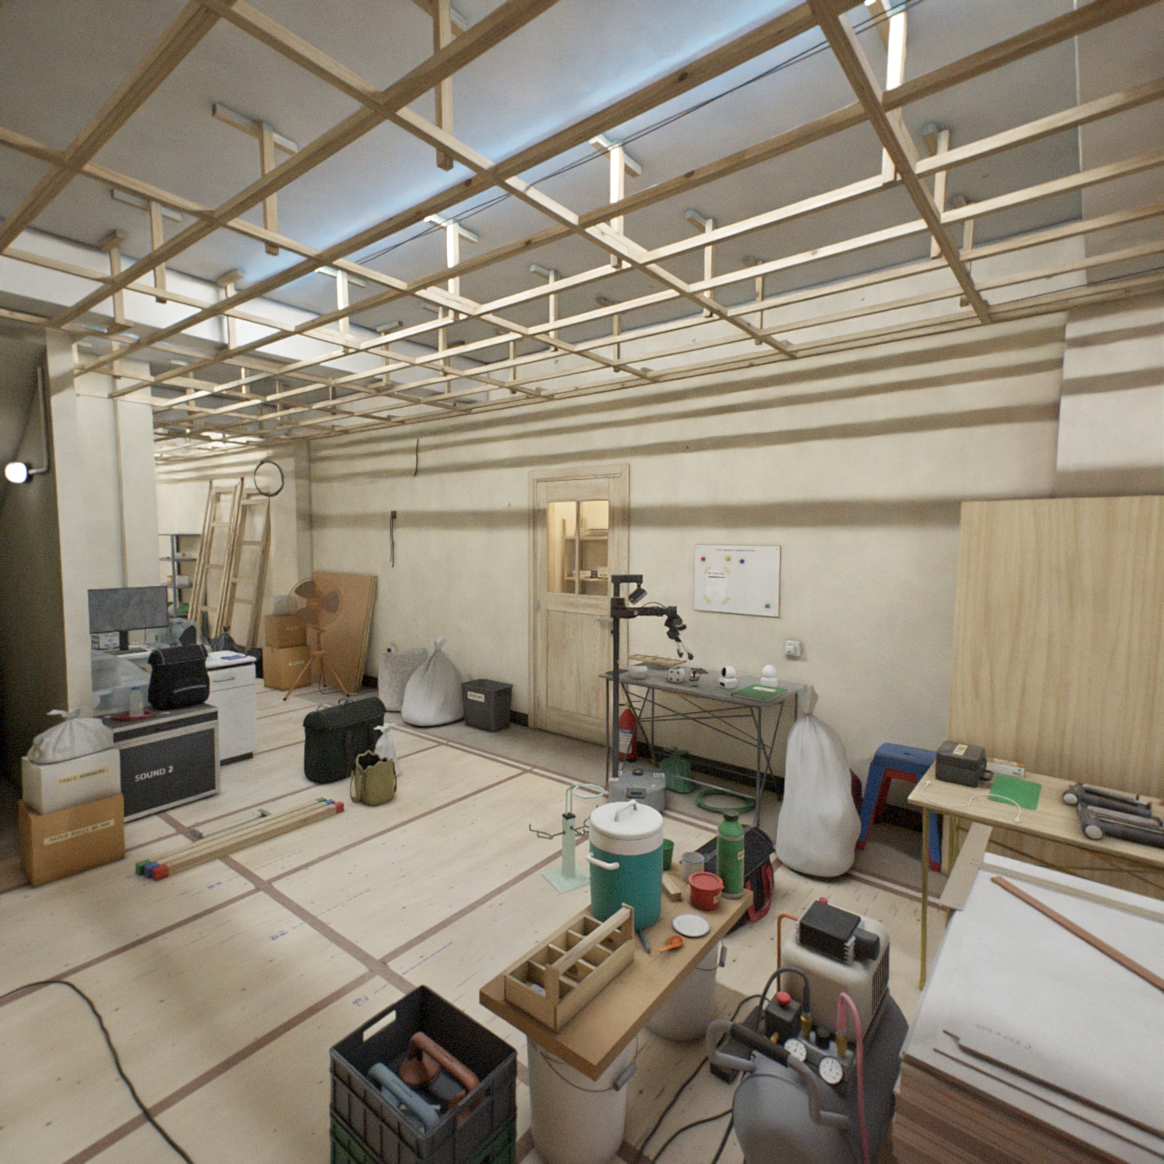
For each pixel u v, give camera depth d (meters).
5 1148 1.816
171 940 2.662
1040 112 2.210
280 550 7.629
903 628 3.612
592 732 5.046
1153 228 2.358
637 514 4.676
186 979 2.434
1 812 3.890
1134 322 2.835
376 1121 1.566
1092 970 1.368
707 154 2.406
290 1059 2.068
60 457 3.412
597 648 4.985
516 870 3.166
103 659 4.124
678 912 2.130
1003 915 1.549
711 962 2.141
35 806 3.131
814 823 3.061
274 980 2.418
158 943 2.645
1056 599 2.966
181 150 2.431
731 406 4.179
